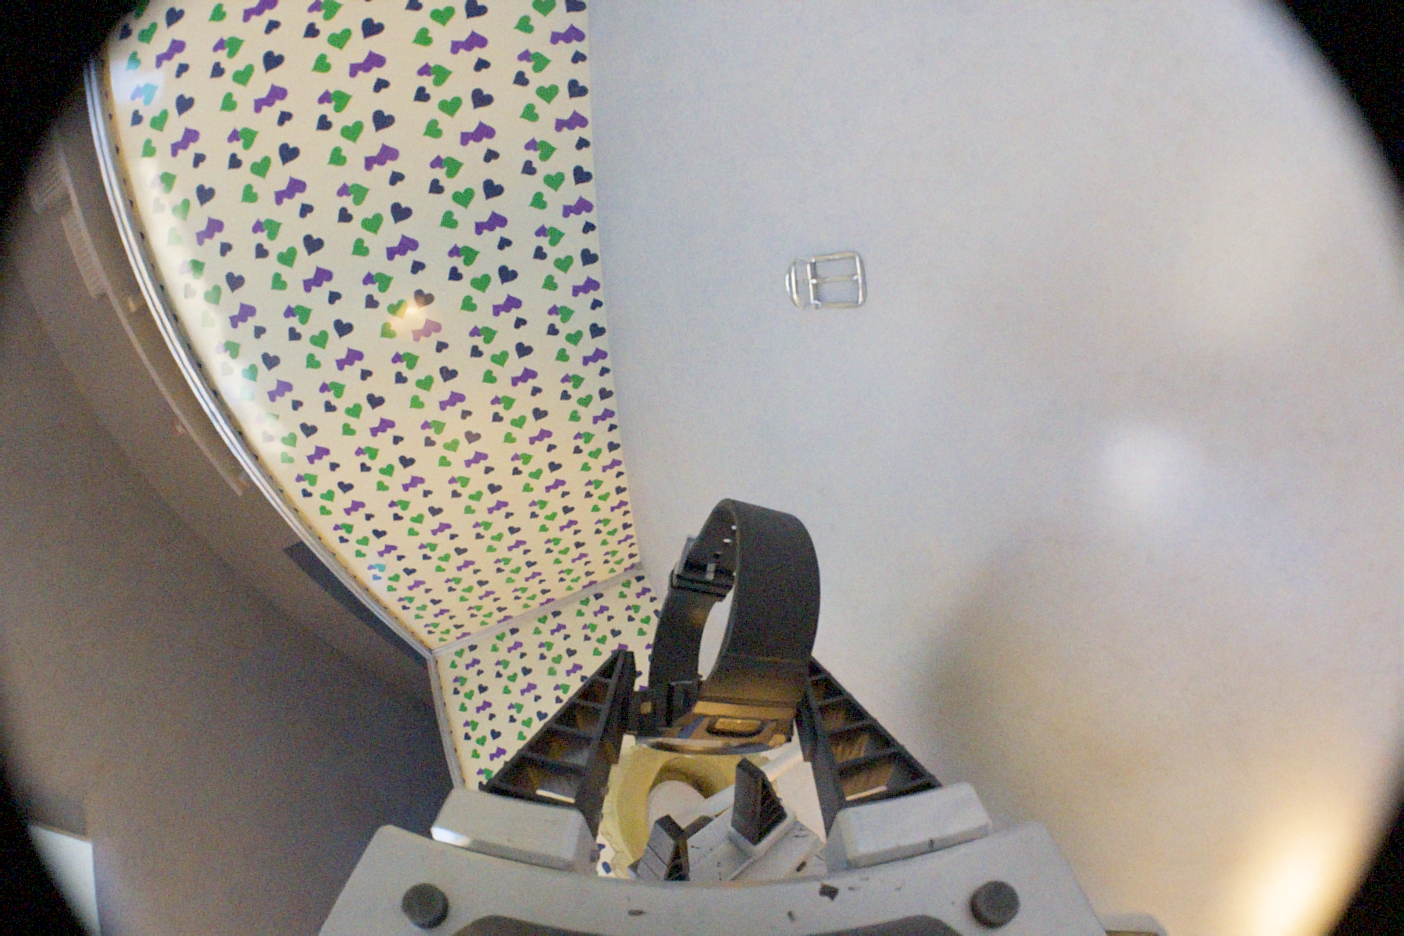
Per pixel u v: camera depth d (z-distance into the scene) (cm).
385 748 156.7
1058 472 14.6
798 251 23.9
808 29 13.9
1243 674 7.1
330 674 140.8
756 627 7.2
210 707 62.0
